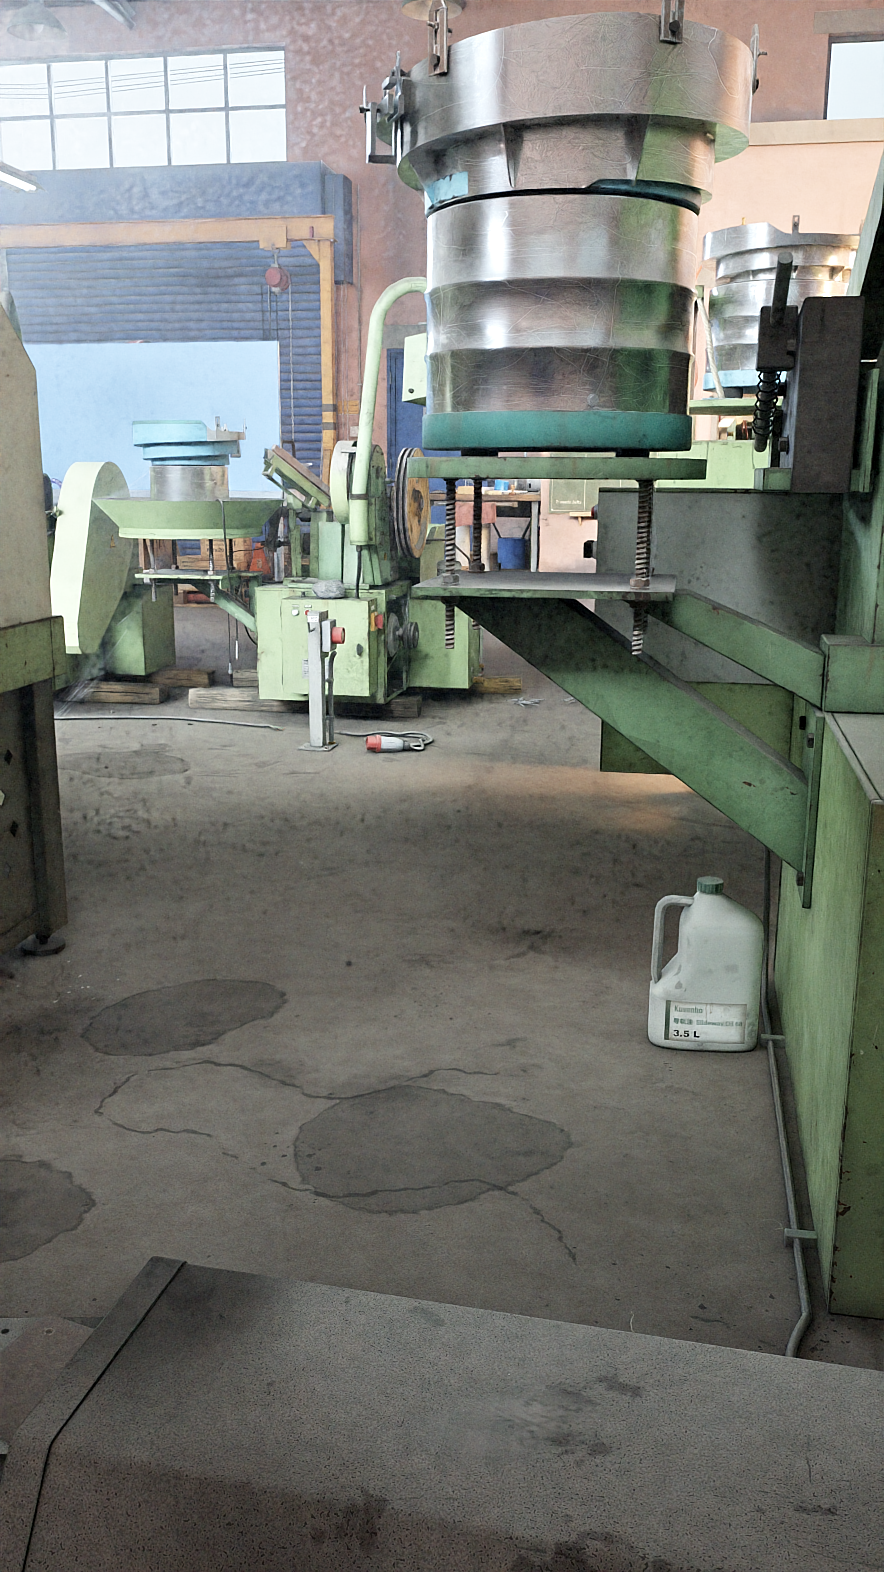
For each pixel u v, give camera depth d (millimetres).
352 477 4840
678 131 1723
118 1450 897
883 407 1899
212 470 4988
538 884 3182
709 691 2476
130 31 11231
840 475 1937
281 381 11632
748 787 1987
